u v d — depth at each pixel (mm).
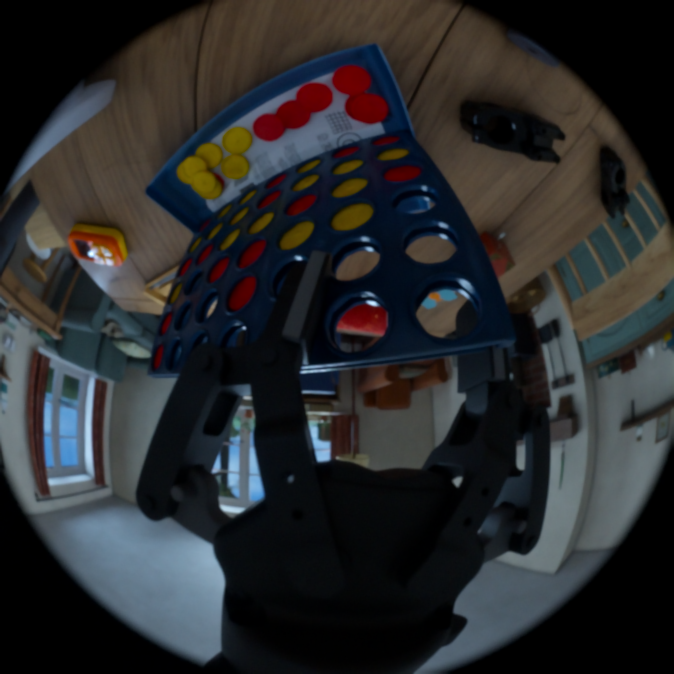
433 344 67
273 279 114
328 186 125
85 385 1427
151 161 131
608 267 500
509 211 190
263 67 75
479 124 93
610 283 164
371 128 129
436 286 81
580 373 771
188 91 76
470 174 162
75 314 824
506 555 731
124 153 105
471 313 79
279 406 52
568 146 70
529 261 263
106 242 188
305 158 159
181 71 52
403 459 2461
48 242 194
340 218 112
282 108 114
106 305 1023
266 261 119
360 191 109
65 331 879
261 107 112
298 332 62
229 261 138
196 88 77
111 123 60
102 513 817
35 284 532
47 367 725
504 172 145
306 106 111
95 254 197
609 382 636
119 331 1310
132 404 1895
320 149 151
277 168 168
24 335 441
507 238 232
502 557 752
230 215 176
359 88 95
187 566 808
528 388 1432
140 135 96
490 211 199
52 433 709
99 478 1119
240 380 59
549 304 1066
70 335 931
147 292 335
